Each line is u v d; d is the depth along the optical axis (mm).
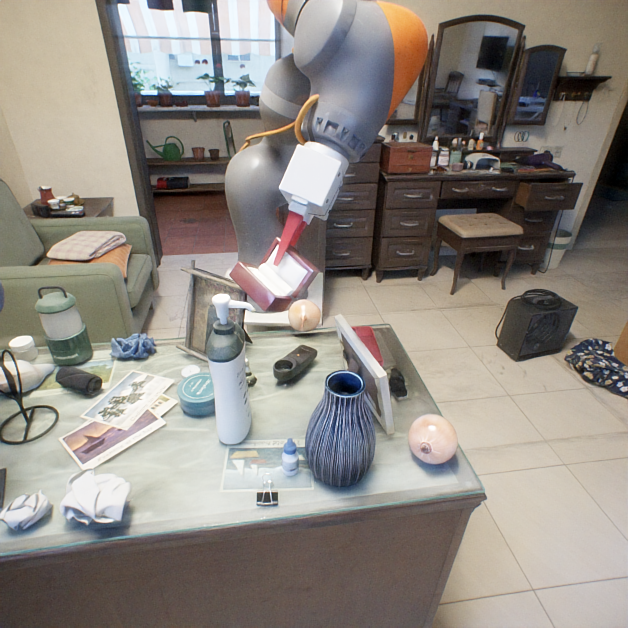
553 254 3173
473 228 2650
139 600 669
